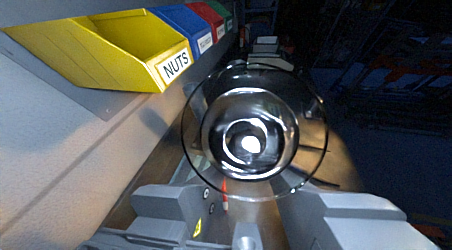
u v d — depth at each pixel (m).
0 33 0.111
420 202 0.920
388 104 1.497
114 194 0.253
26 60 0.130
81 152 0.192
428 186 0.987
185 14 0.227
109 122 0.227
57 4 0.145
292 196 0.062
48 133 0.156
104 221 0.234
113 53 0.106
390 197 0.964
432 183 0.999
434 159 1.133
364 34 2.090
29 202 0.146
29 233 0.149
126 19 0.161
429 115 1.272
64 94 0.165
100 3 0.186
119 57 0.108
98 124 0.210
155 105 0.333
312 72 2.543
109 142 0.232
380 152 1.234
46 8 0.138
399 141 1.299
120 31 0.177
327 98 1.911
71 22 0.089
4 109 0.123
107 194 0.239
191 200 0.056
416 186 0.997
